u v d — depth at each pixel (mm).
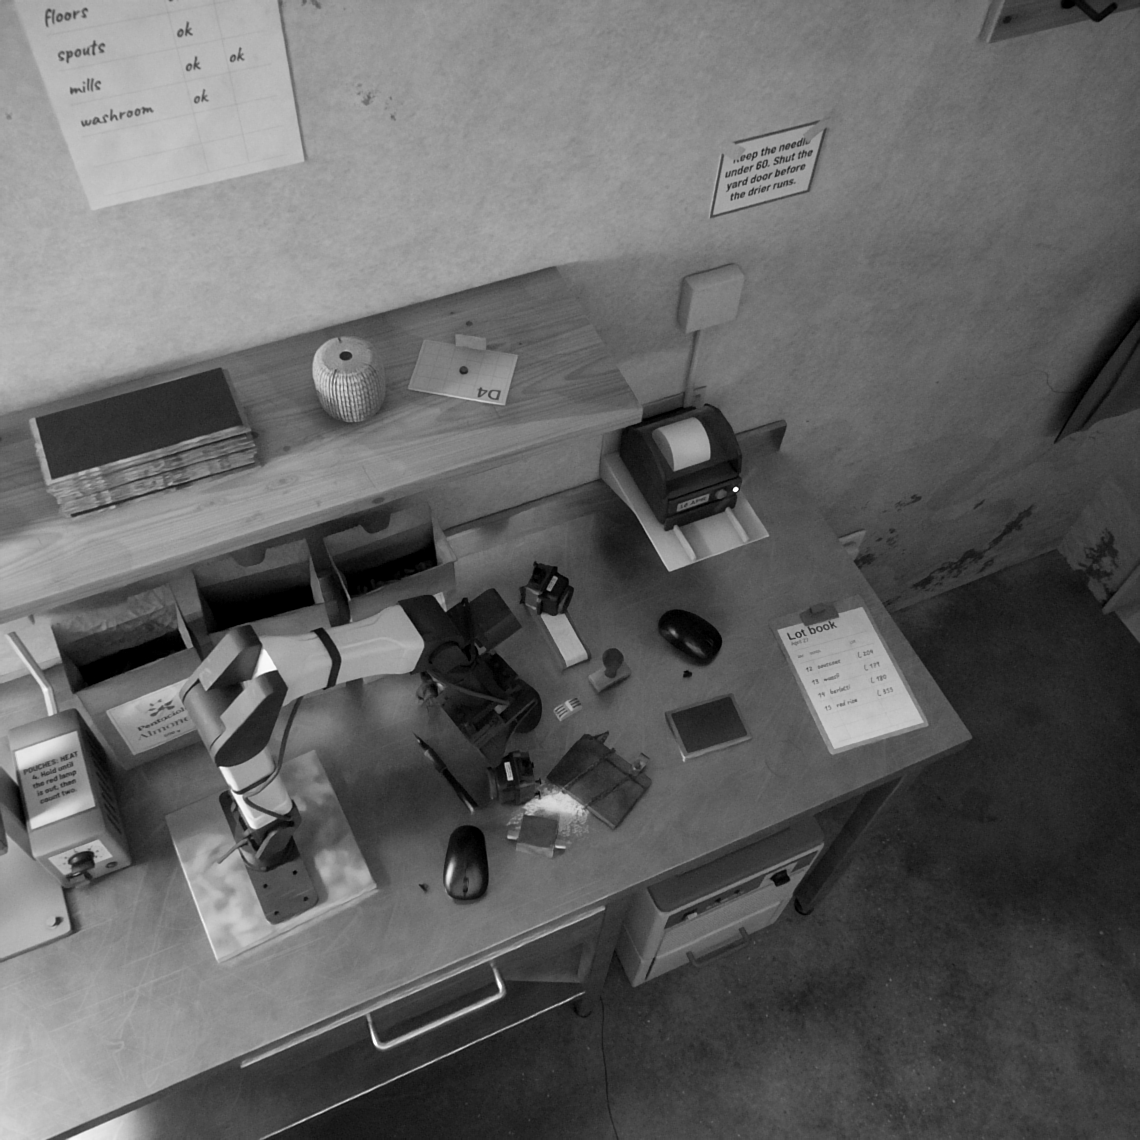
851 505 2306
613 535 1866
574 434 1281
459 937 1509
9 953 1455
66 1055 1406
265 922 1489
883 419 2080
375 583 1613
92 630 1452
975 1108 2281
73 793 1453
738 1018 2347
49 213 1084
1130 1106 2299
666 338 1627
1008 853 2569
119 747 1549
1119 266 1998
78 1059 1405
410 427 1264
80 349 1222
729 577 1835
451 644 1324
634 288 1514
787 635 1779
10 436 1227
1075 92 1574
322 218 1218
